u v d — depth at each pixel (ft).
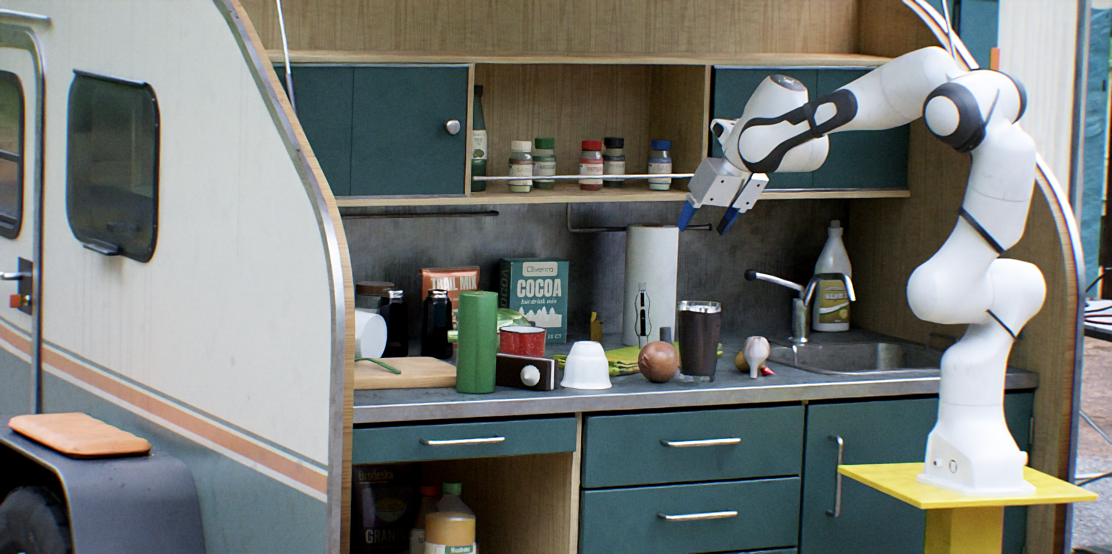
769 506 18.602
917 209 20.495
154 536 18.549
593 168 19.688
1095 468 32.716
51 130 20.978
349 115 18.697
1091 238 45.181
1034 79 44.477
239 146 18.019
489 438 17.568
